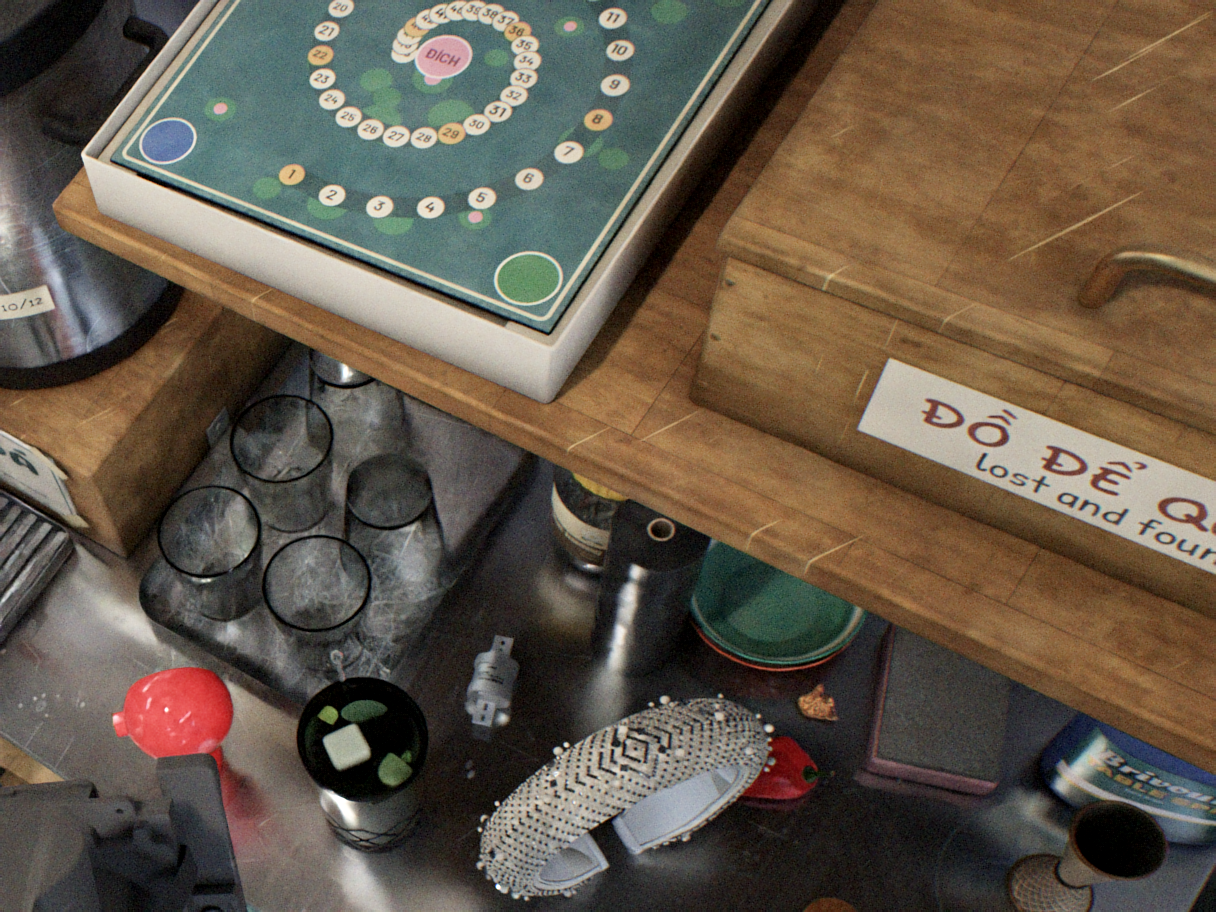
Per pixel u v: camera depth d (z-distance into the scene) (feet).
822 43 2.322
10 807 1.527
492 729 3.516
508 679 3.477
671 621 3.220
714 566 3.470
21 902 1.381
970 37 1.830
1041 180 1.734
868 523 2.007
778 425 2.055
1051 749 3.135
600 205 2.161
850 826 3.247
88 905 1.445
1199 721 1.817
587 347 2.202
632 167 2.173
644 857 3.321
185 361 3.631
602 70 2.253
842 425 1.974
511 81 2.285
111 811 1.756
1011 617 1.916
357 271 2.194
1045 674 1.888
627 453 2.129
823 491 2.039
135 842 1.747
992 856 3.158
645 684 3.473
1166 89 1.742
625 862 3.326
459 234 2.198
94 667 3.826
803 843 3.255
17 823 1.498
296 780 3.580
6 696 3.853
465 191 2.226
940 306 1.702
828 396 1.943
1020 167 1.746
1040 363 1.664
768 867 3.253
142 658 3.804
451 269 2.178
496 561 3.680
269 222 2.290
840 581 2.001
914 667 3.250
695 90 2.200
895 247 1.744
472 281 2.161
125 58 3.033
